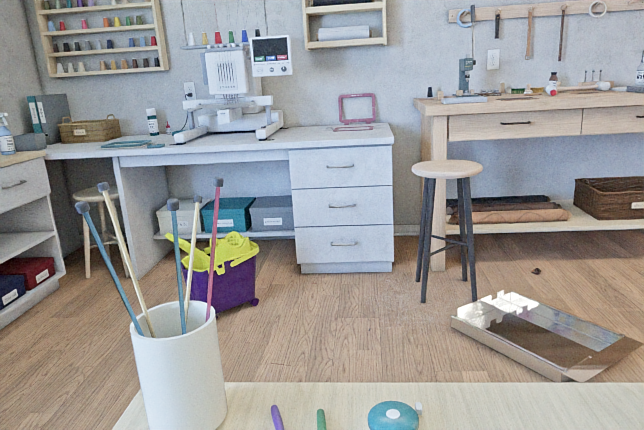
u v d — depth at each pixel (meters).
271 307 2.398
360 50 3.000
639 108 2.366
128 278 2.864
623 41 2.864
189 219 2.995
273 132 2.779
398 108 3.081
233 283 2.287
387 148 2.464
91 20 3.083
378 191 2.532
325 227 2.613
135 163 2.641
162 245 3.159
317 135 2.667
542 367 1.741
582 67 2.923
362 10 2.863
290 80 3.087
